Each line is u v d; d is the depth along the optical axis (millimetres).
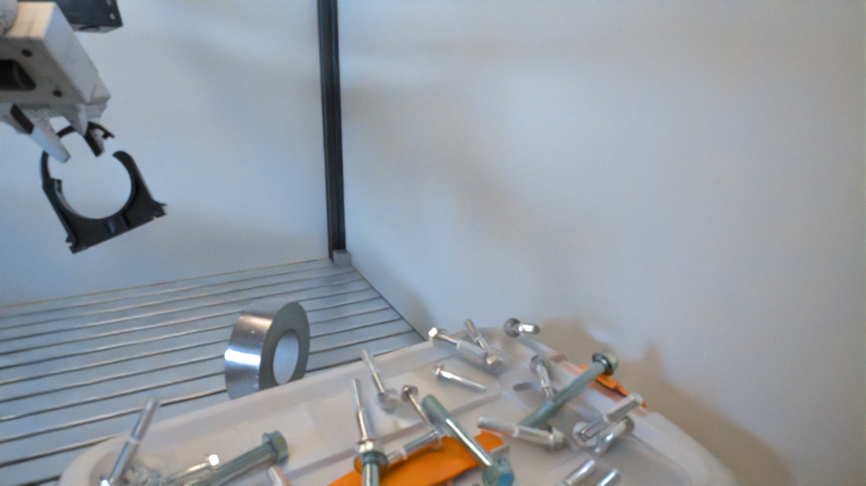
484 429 341
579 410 383
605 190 468
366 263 1050
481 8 595
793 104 322
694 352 409
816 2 303
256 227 1087
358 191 1035
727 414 391
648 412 377
